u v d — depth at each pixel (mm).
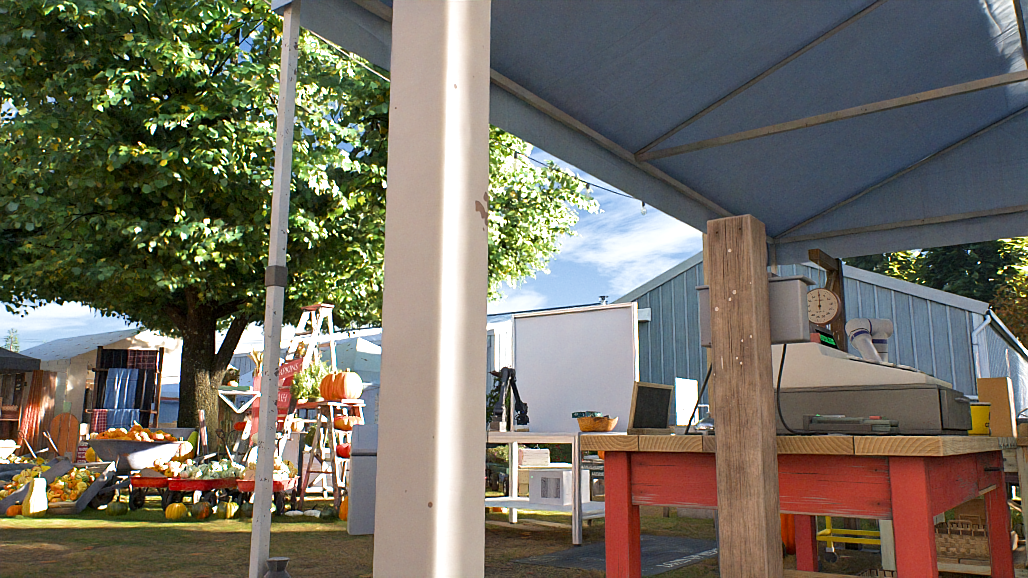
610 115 3950
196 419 12959
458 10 268
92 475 7788
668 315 18166
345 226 11432
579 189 15661
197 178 9546
